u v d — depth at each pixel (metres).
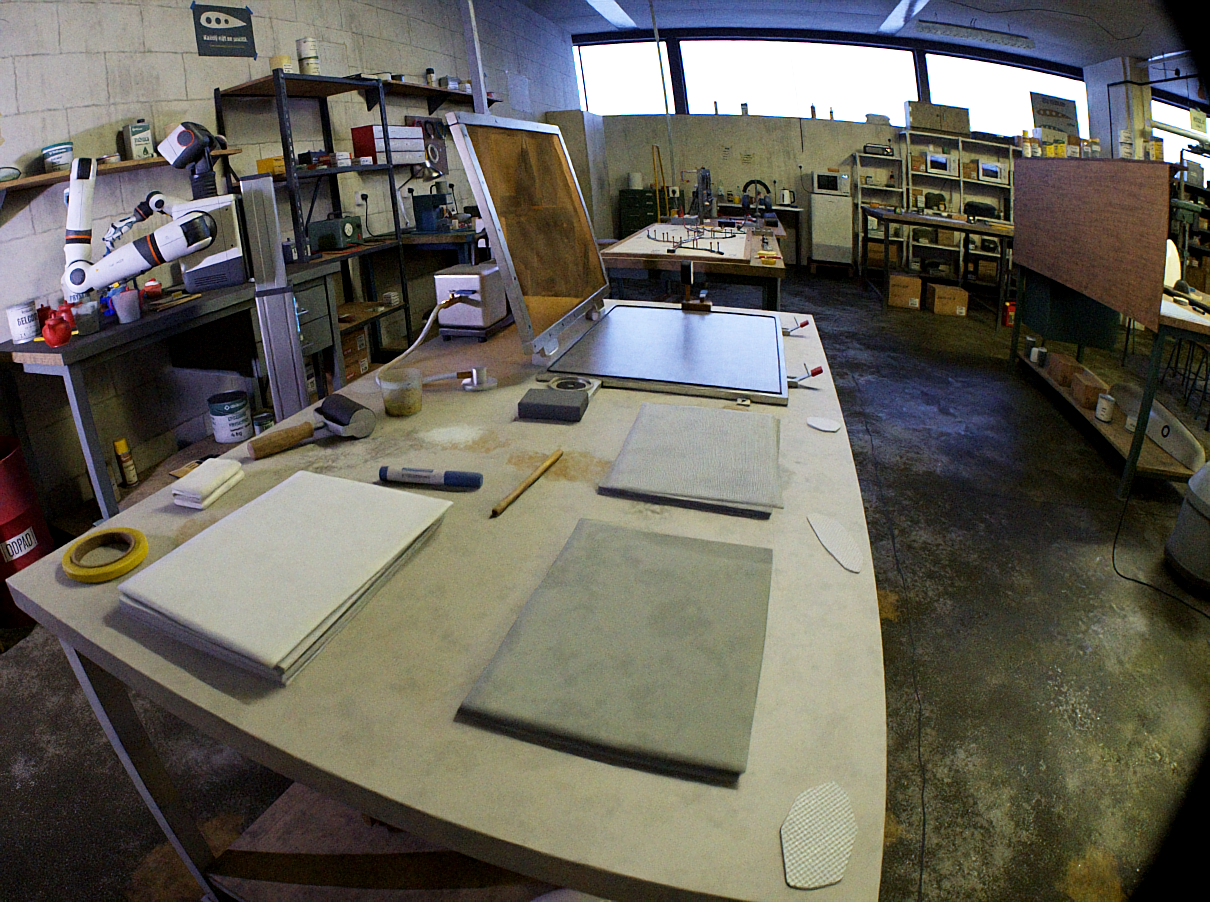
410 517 0.691
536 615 0.534
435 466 0.867
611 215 7.420
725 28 6.201
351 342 3.616
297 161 3.370
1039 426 2.026
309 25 3.270
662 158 7.400
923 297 4.827
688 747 0.362
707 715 0.384
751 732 0.365
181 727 1.483
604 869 0.298
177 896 0.995
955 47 4.333
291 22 3.146
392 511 0.708
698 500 0.664
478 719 0.437
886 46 5.036
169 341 2.701
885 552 1.609
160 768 0.833
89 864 1.058
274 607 0.565
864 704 0.347
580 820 0.338
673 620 0.491
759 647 0.432
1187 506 0.771
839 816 0.270
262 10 2.951
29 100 2.032
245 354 2.461
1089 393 1.712
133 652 0.558
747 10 5.238
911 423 2.395
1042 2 2.195
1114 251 1.284
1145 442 1.300
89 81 2.236
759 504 0.628
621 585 0.551
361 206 3.903
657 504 0.689
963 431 2.196
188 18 2.575
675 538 0.605
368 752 0.426
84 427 1.821
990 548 1.420
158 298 2.433
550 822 0.342
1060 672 0.857
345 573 0.605
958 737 0.887
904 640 1.242
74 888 0.991
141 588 0.612
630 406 0.974
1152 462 1.166
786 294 5.234
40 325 2.149
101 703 0.745
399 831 0.974
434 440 0.949
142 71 2.441
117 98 2.370
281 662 0.499
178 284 2.779
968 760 0.817
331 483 0.792
